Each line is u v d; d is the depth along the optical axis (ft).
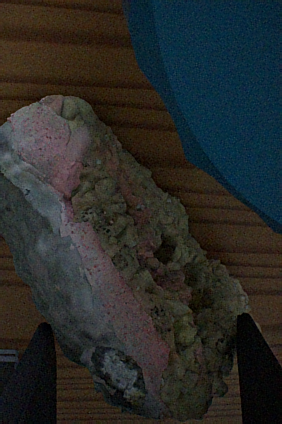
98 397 0.719
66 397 0.714
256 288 0.621
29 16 0.432
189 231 0.566
